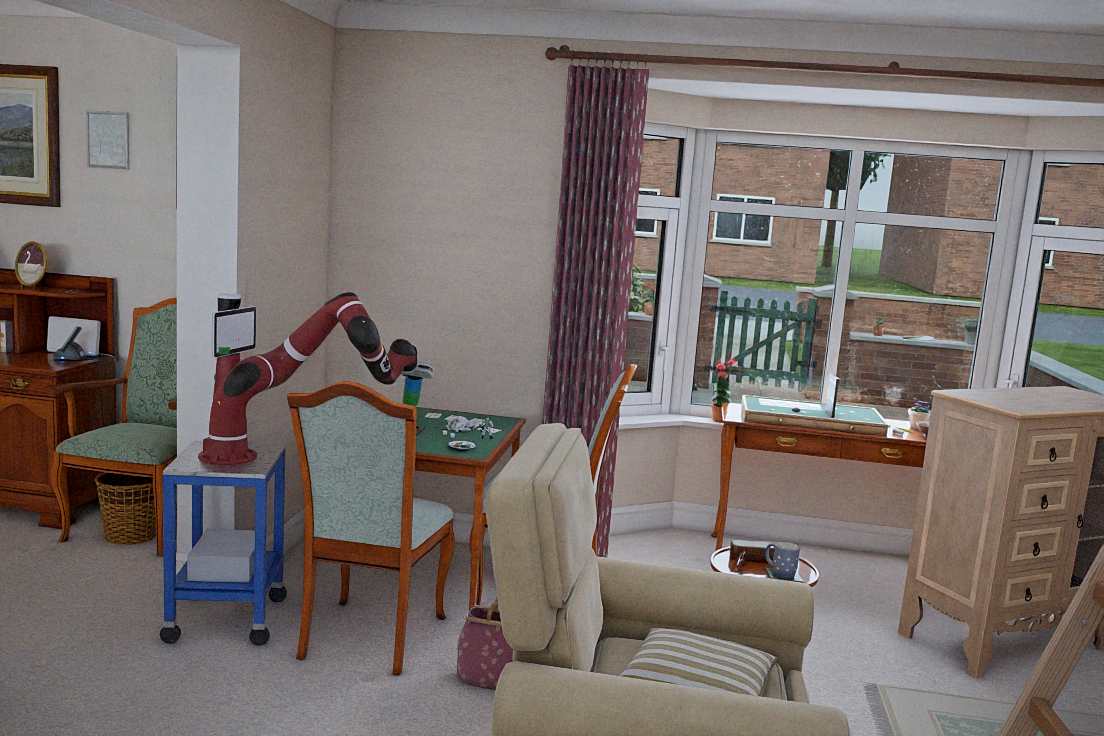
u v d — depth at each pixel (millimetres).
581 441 2594
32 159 4626
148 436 4202
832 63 3962
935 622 4050
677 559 4571
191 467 3319
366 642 3510
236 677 3194
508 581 2135
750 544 3103
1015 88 3861
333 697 3116
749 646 2701
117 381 4466
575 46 4123
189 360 3696
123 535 4242
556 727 2040
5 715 2867
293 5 3831
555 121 4192
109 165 4562
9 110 4603
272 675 3225
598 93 4077
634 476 4858
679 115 4564
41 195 4641
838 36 3921
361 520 3261
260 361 3406
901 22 3763
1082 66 3806
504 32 4156
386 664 3359
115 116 4518
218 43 3394
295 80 3936
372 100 4311
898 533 4829
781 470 4891
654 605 2715
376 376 3647
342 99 4334
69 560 4036
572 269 4169
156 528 4145
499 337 4401
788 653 2687
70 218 4661
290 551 4320
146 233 4607
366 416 3100
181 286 3648
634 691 2076
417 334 4464
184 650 3348
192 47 3480
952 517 3661
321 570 4134
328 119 4312
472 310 4400
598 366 4264
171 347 4479
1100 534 3818
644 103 4029
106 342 4685
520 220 4292
